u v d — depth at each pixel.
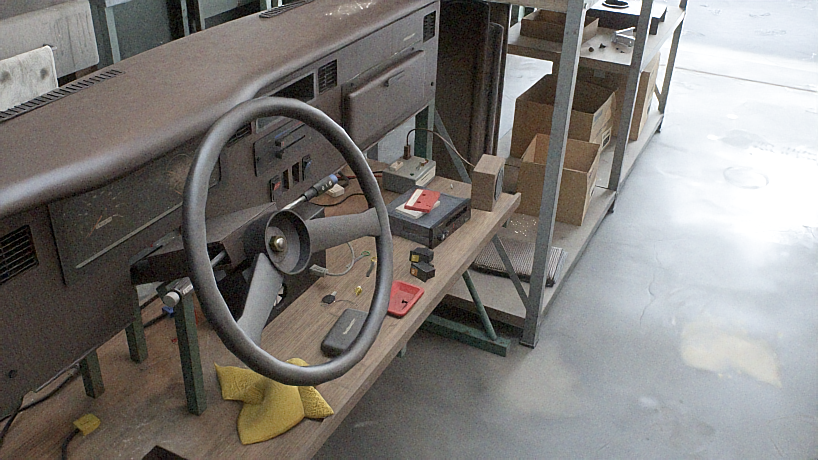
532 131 3.293
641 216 3.173
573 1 1.887
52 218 1.006
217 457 1.274
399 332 1.553
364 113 1.662
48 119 1.092
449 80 2.286
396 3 1.714
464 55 2.244
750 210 3.247
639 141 3.582
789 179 3.514
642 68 2.948
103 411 1.356
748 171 3.573
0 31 2.303
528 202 2.920
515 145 3.361
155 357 1.483
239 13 4.117
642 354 2.411
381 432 2.093
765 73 4.791
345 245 1.853
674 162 3.632
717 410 2.207
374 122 1.714
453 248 1.856
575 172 2.797
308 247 1.108
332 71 1.555
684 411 2.199
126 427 1.325
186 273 1.106
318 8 1.676
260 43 1.440
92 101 1.153
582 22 1.918
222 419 1.348
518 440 2.083
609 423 2.149
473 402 2.204
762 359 2.409
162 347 1.509
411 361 2.349
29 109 1.149
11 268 0.977
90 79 1.262
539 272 2.284
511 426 2.127
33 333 1.032
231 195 1.351
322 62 1.506
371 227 1.187
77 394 1.390
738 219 3.177
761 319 2.588
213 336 1.543
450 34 2.218
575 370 2.337
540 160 3.123
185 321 1.247
